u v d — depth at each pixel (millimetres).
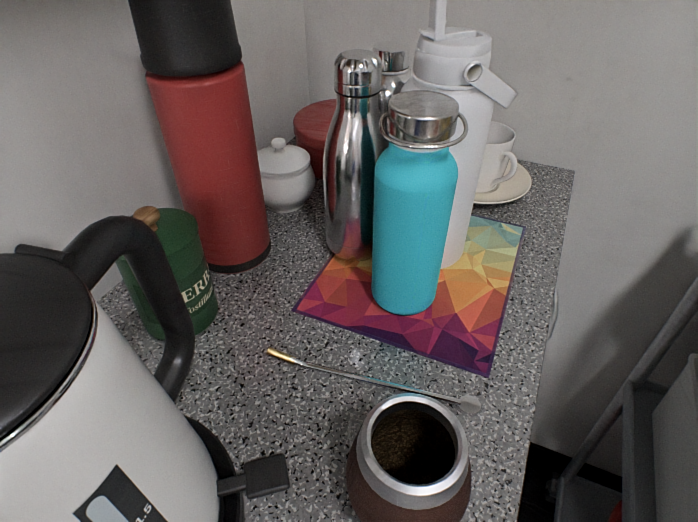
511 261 541
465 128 351
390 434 344
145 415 223
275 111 746
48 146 418
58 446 173
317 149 653
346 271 530
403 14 680
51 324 182
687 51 566
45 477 171
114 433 198
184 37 361
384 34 710
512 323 469
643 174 674
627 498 660
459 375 422
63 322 184
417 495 253
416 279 434
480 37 399
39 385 164
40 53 390
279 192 581
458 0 639
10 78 374
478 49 384
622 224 732
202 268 431
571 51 618
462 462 266
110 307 490
